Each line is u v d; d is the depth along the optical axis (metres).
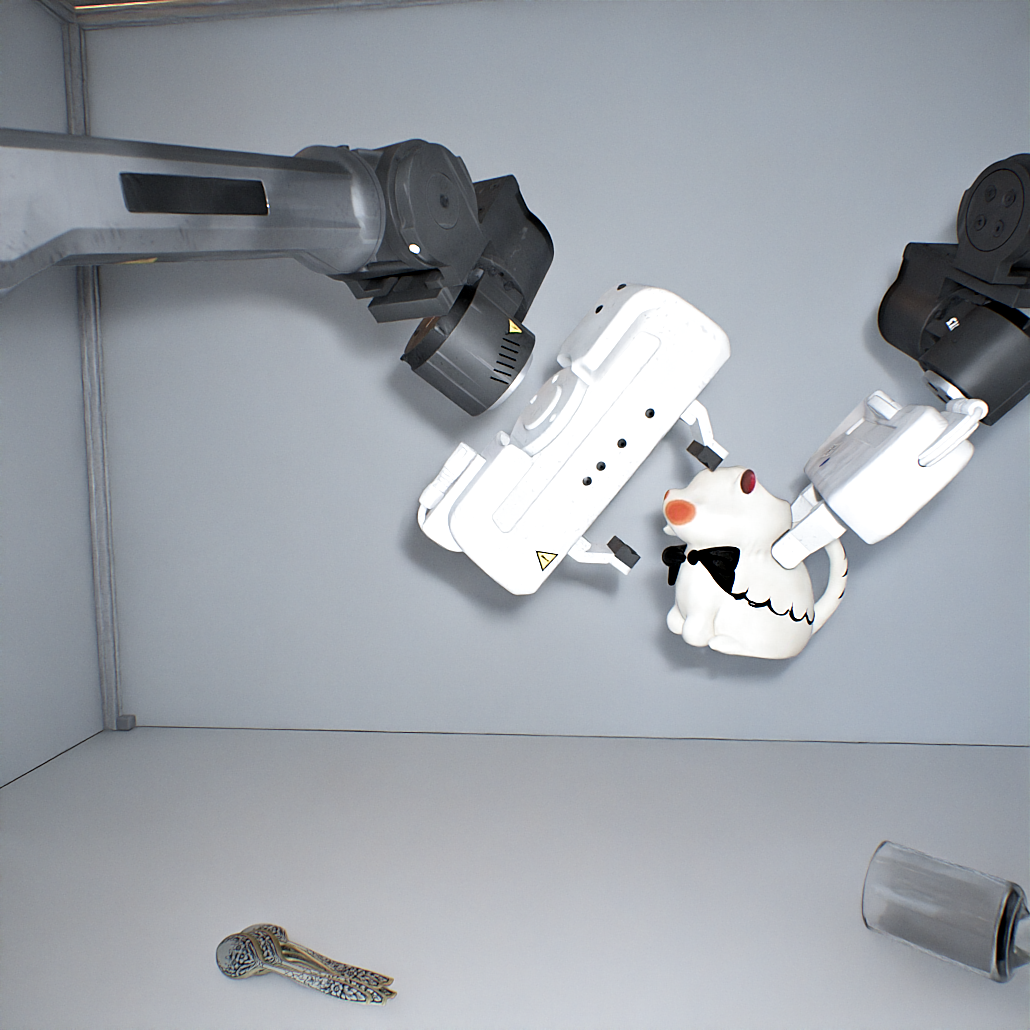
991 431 1.037
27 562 1.029
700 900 0.717
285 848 0.822
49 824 0.883
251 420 1.139
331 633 1.152
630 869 0.771
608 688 1.117
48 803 0.936
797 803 0.907
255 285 1.122
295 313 1.120
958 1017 0.567
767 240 1.047
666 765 1.020
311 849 0.819
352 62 1.083
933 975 0.611
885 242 1.032
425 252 0.384
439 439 1.113
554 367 1.089
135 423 1.157
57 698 1.084
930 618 1.064
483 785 0.967
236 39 1.097
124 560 1.176
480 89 1.069
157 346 1.144
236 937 0.632
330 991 0.597
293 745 1.108
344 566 1.142
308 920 0.695
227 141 1.110
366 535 1.135
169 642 1.179
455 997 0.595
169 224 0.280
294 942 0.664
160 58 1.110
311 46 1.087
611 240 1.067
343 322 1.114
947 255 0.510
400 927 0.683
